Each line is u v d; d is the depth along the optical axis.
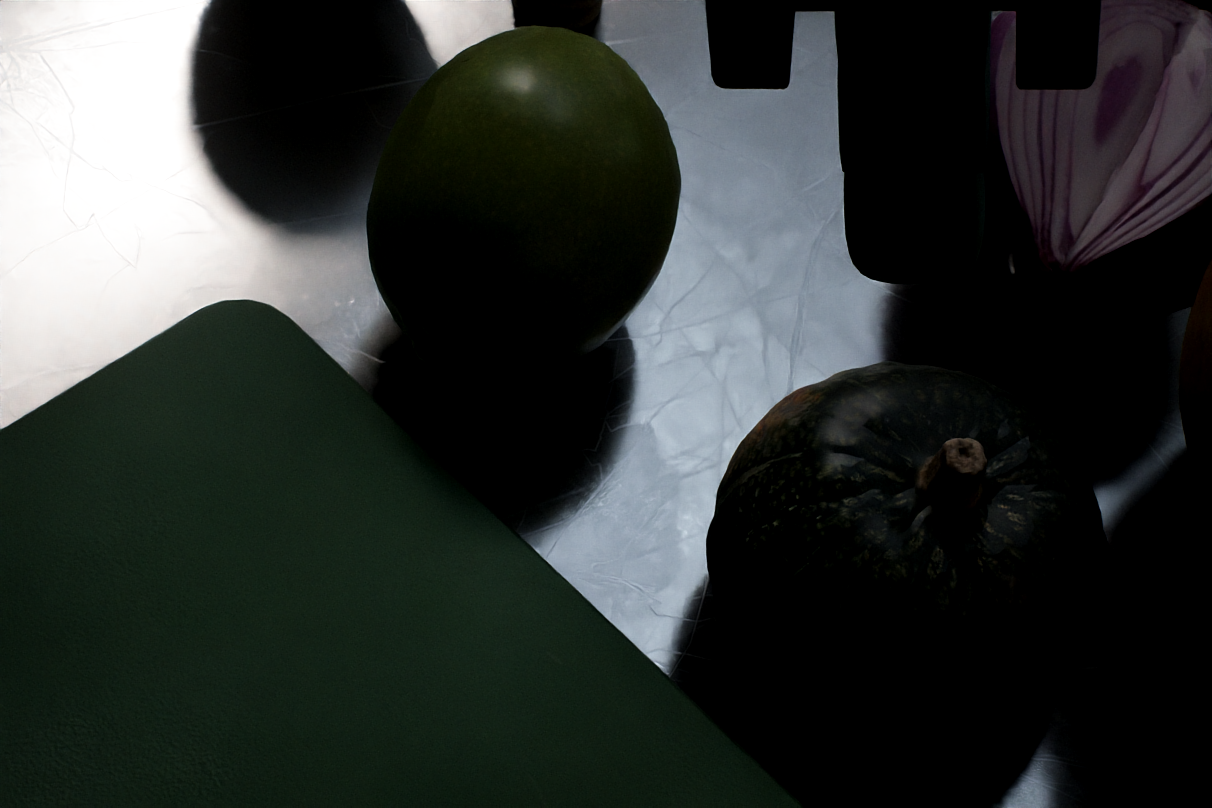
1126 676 0.518
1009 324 0.569
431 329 0.506
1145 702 0.515
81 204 0.556
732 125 0.593
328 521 0.498
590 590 0.514
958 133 0.392
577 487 0.529
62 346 0.533
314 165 0.570
